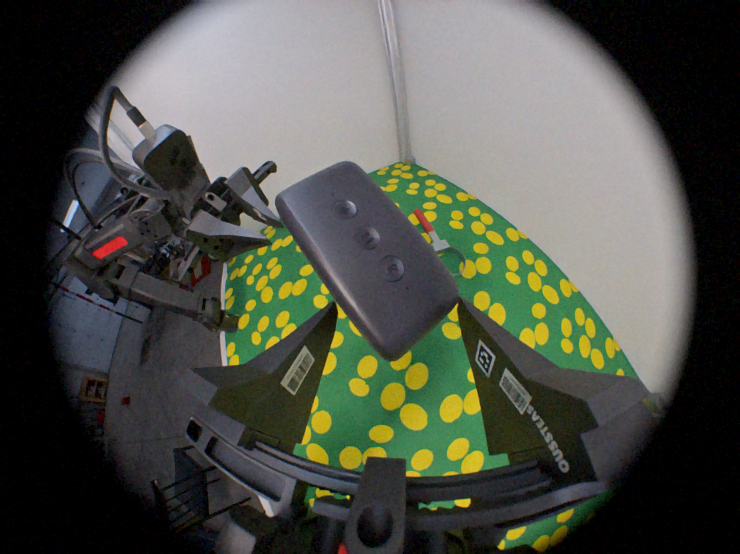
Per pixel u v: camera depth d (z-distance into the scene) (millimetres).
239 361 354
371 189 83
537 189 274
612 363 142
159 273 2227
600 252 177
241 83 225
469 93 256
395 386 278
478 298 328
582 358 186
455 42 163
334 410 270
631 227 97
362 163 640
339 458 216
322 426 255
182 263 109
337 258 73
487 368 55
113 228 79
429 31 172
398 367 296
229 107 260
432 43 199
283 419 51
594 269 202
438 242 397
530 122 190
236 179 116
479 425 203
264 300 439
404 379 282
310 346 73
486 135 310
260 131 367
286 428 51
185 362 1337
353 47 257
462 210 468
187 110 192
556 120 140
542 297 286
